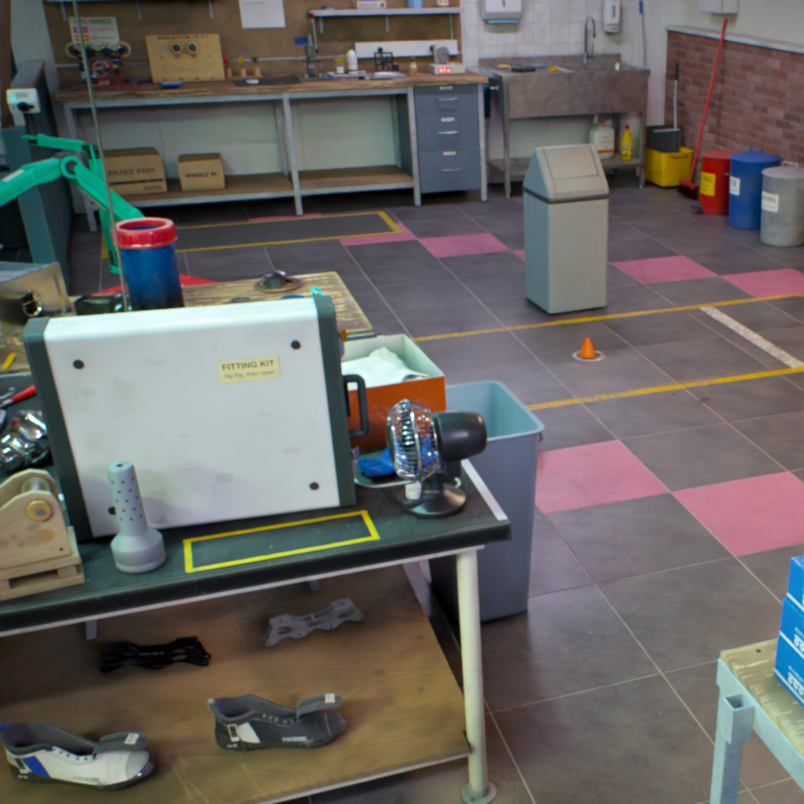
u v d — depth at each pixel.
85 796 2.314
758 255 6.890
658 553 3.579
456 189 8.109
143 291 2.258
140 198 7.380
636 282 6.353
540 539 3.660
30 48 7.312
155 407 1.992
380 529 2.129
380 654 2.771
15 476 1.916
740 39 7.718
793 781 2.618
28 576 1.939
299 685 2.656
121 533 1.971
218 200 7.566
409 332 5.551
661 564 3.517
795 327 5.634
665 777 2.630
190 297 3.445
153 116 7.762
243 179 7.951
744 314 5.824
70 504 2.031
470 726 2.455
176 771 2.383
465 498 2.216
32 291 3.096
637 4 8.607
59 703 2.593
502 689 2.934
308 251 6.957
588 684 2.955
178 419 2.015
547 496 3.940
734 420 4.557
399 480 2.319
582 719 2.823
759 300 6.047
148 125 7.778
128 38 7.465
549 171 5.502
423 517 2.165
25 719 2.540
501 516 2.178
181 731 2.503
